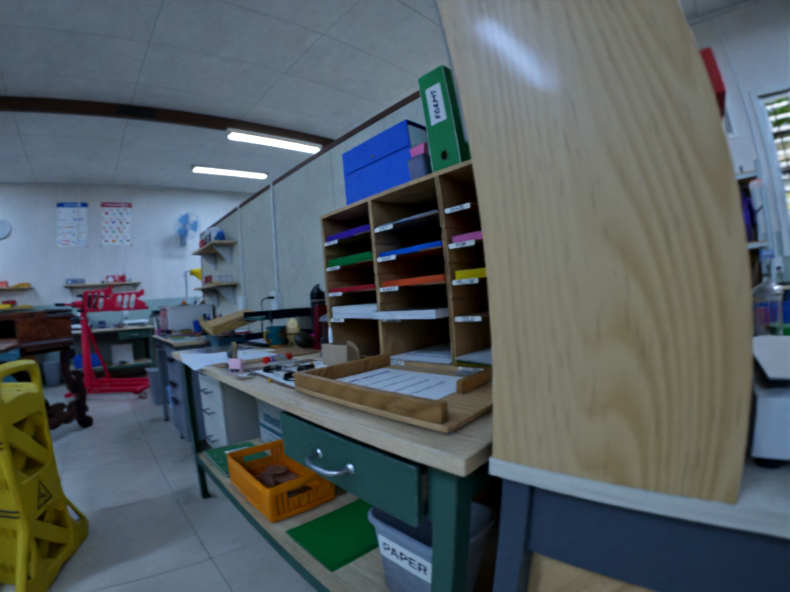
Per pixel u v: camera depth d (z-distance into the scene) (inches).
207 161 190.40
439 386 25.84
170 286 221.62
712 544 7.08
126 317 199.68
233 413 71.83
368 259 42.05
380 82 127.20
